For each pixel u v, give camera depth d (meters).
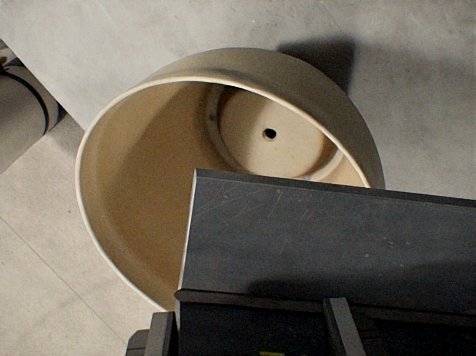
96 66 0.438
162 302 0.384
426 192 0.409
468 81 0.362
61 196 1.842
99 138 0.343
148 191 0.404
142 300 1.975
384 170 0.410
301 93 0.296
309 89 0.302
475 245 0.230
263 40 0.389
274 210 0.219
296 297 0.233
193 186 0.215
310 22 0.373
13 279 2.129
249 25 0.386
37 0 0.425
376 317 0.236
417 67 0.367
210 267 0.226
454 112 0.375
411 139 0.393
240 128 0.406
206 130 0.427
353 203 0.220
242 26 0.388
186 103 0.400
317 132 0.390
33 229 1.959
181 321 0.217
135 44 0.419
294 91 0.295
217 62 0.306
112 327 2.097
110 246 0.376
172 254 0.405
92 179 0.358
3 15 0.440
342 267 0.230
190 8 0.393
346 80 0.385
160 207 0.410
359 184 0.381
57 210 1.879
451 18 0.347
